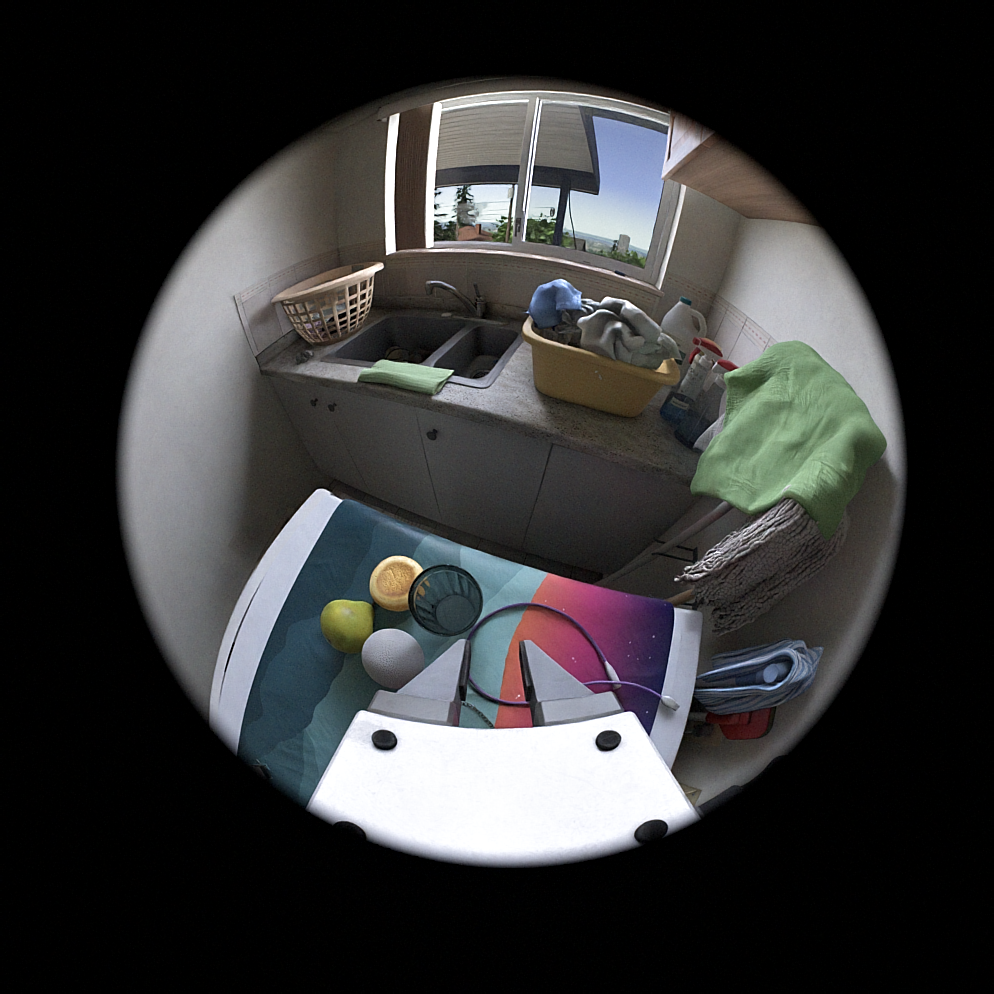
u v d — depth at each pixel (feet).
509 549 4.543
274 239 1.621
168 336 0.813
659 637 0.986
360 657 0.841
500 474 2.767
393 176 1.931
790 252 0.708
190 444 1.632
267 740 0.383
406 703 0.184
